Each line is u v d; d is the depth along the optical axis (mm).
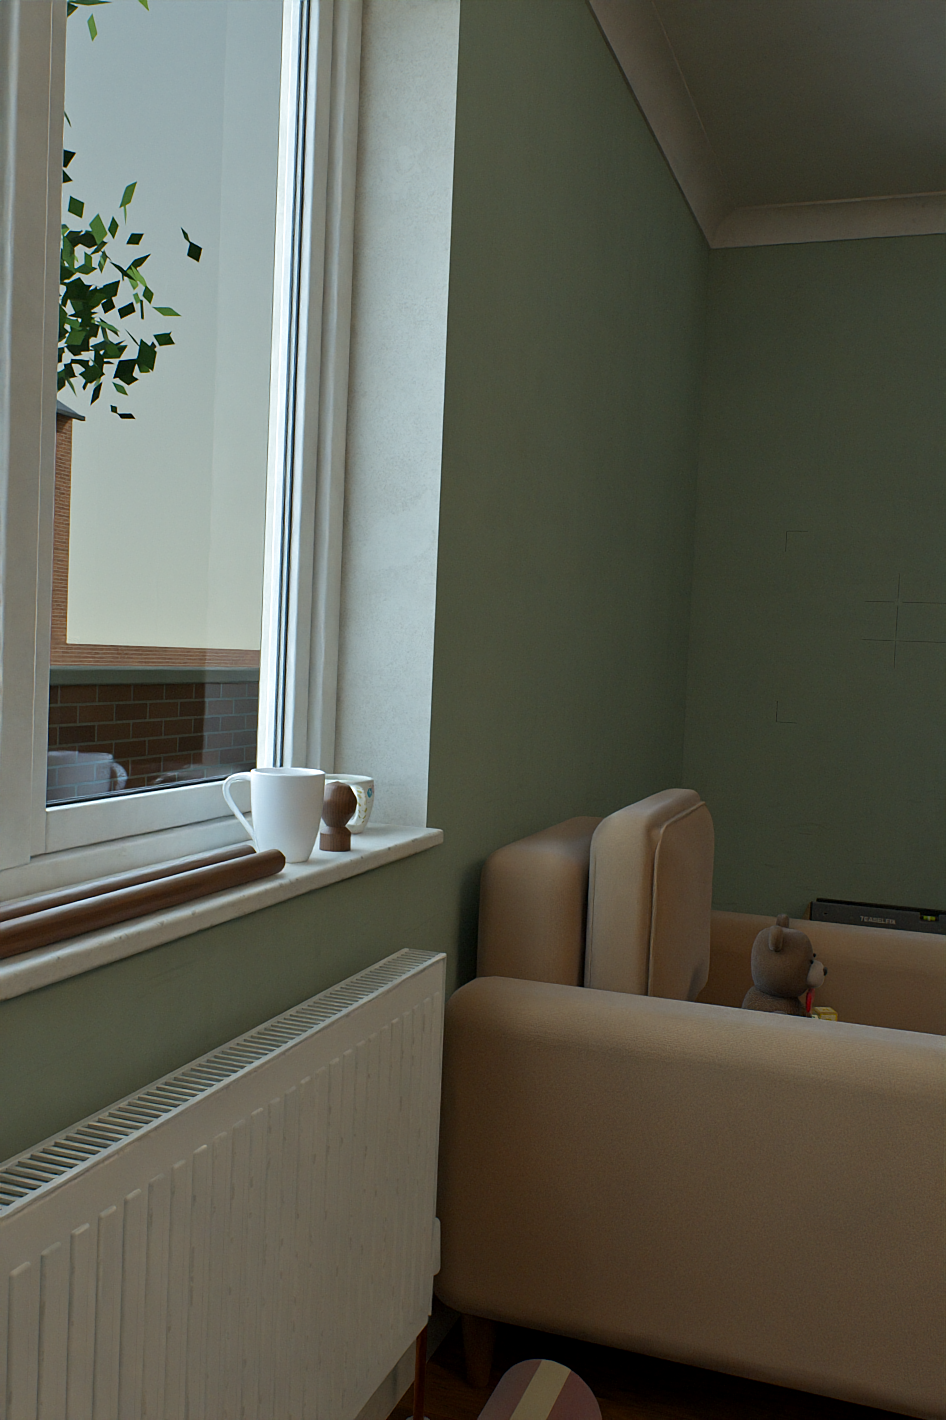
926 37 2601
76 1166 941
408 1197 1571
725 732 3756
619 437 2806
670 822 1937
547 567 2332
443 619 1843
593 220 2497
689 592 3747
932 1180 1562
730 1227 1648
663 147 3022
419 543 1814
